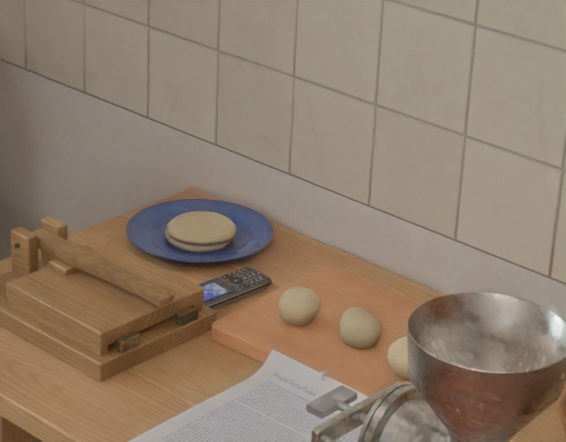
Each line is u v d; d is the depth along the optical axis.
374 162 2.174
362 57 2.135
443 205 2.110
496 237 2.063
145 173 2.523
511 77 1.974
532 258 2.032
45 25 2.593
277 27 2.230
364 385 1.874
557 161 1.962
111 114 2.540
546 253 2.014
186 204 2.334
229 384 1.907
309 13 2.179
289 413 1.850
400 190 2.156
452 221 2.108
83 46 2.542
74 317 1.923
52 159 2.684
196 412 1.843
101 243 2.249
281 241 2.277
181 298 1.982
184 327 1.984
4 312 2.000
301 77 2.225
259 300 2.061
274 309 2.040
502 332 1.434
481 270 2.097
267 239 2.232
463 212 2.090
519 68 1.962
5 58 2.695
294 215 2.314
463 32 2.006
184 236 2.209
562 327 1.383
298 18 2.196
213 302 2.065
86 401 1.859
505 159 2.017
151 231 2.262
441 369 1.315
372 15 2.102
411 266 2.182
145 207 2.367
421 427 1.431
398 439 1.433
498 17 1.961
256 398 1.878
